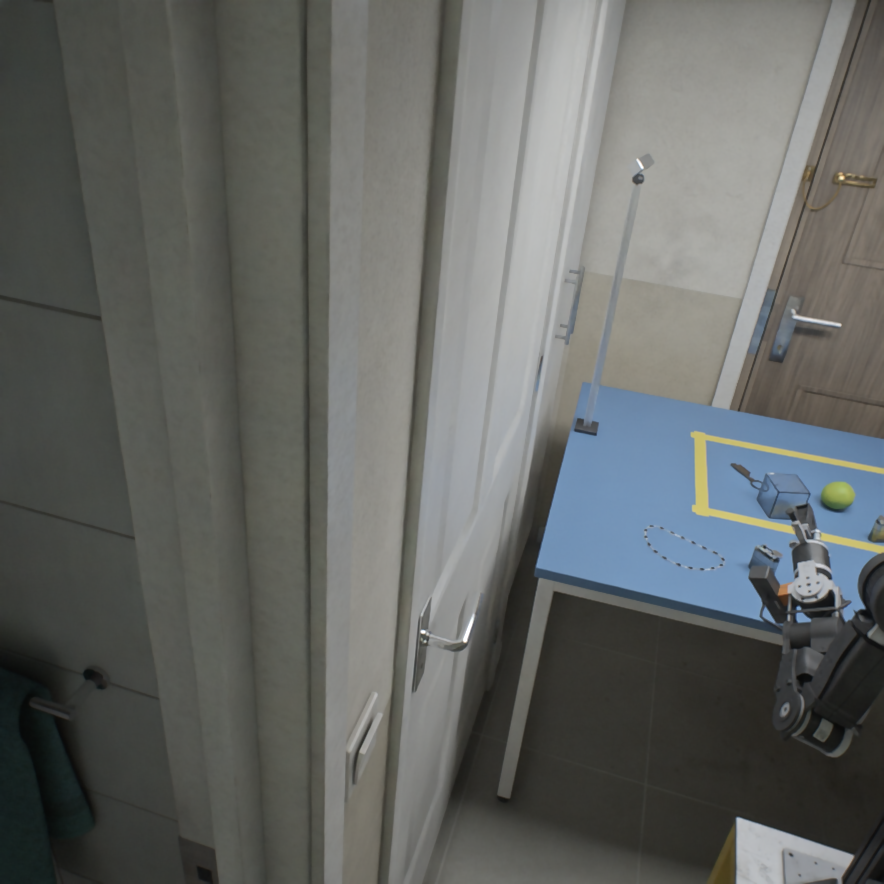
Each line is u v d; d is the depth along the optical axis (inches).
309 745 26.38
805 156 81.66
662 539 67.52
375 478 27.01
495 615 82.99
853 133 79.94
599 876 73.43
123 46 14.60
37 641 38.81
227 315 18.37
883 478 79.40
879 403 92.06
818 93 78.67
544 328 67.41
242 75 15.82
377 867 45.11
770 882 55.02
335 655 25.02
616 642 99.50
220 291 17.83
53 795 42.38
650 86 83.10
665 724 89.15
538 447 95.34
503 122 35.25
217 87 15.97
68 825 44.01
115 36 15.11
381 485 27.95
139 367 18.92
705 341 94.54
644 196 88.57
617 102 84.74
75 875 50.35
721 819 79.56
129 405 19.61
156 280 16.90
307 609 23.09
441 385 34.09
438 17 22.79
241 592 22.61
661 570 63.94
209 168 16.33
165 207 15.97
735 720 90.50
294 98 15.75
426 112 23.64
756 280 88.97
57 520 33.93
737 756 86.27
